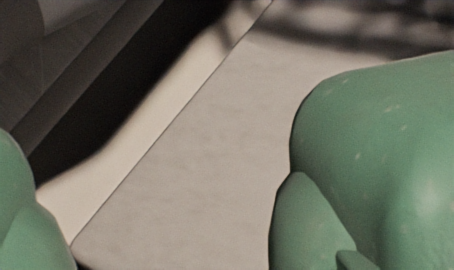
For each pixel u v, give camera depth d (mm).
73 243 406
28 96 278
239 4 484
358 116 58
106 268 381
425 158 54
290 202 62
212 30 478
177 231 368
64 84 285
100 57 290
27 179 62
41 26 166
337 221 59
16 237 59
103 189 461
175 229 370
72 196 454
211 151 390
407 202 53
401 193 54
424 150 54
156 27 463
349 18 394
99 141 457
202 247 353
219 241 349
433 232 53
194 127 408
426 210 53
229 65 425
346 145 58
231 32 484
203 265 346
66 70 284
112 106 457
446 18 357
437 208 53
